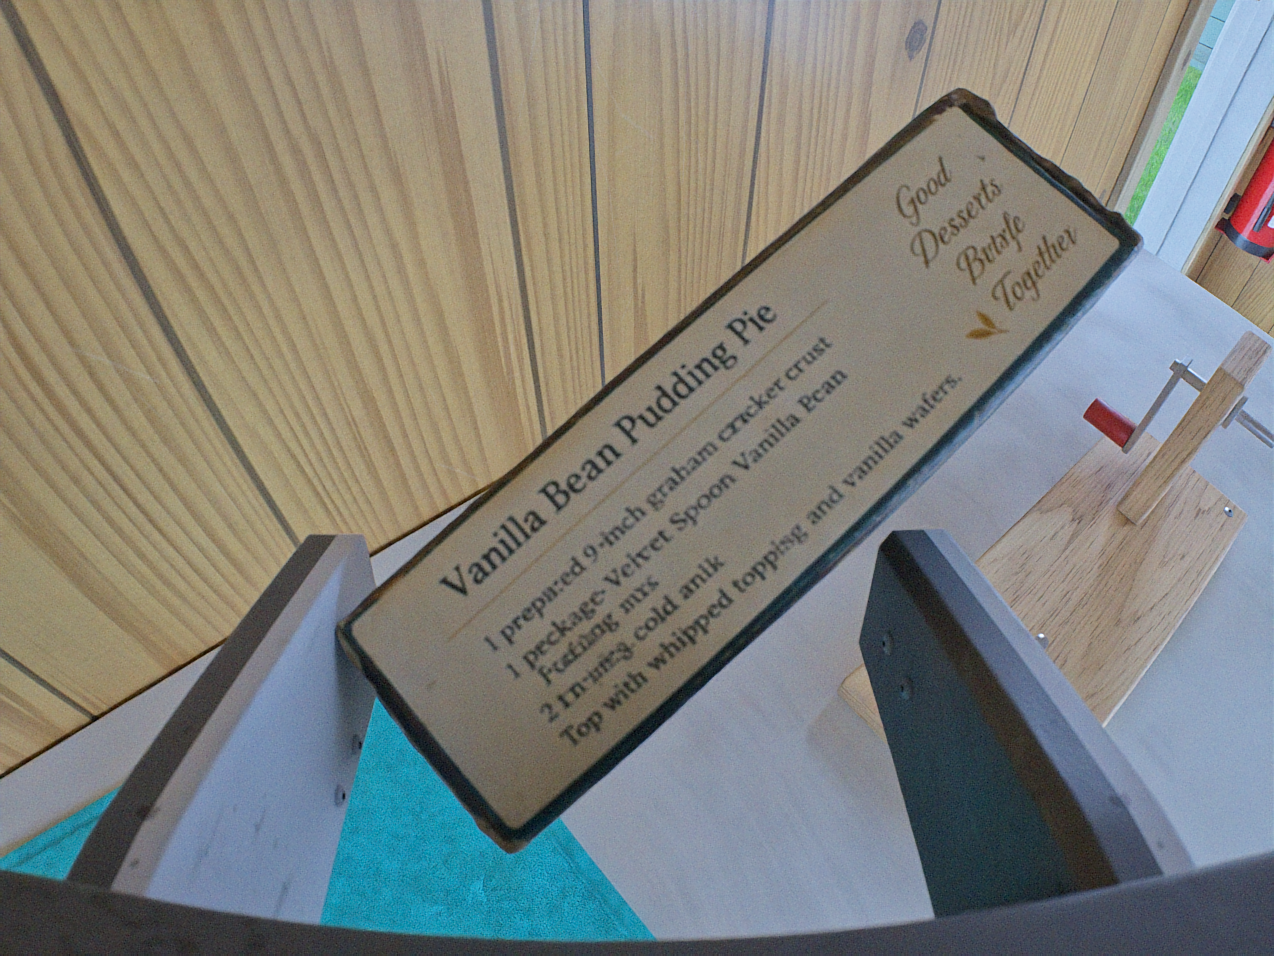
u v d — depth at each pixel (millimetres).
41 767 359
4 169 201
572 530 83
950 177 91
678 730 389
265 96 249
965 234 89
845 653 415
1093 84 678
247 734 60
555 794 77
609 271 433
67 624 334
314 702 76
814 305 87
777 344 87
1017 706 61
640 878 342
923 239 89
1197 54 3236
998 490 484
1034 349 84
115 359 274
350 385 367
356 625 82
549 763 77
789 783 370
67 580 319
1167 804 349
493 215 355
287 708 69
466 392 424
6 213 210
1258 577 435
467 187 335
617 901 333
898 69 471
